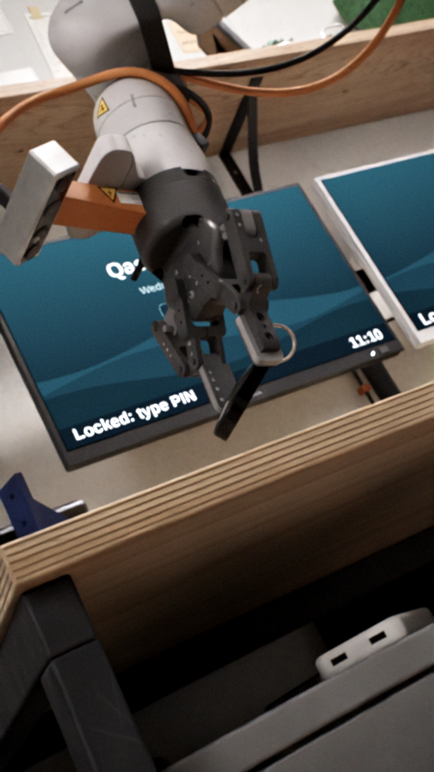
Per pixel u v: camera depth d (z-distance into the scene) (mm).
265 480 593
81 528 542
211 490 578
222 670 1250
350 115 1805
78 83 739
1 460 1301
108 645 838
